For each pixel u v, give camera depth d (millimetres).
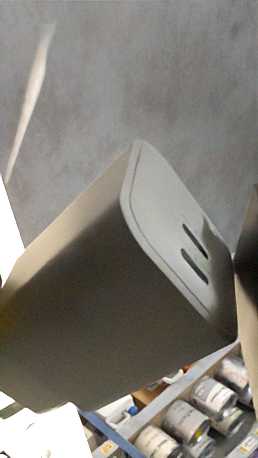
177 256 70
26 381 105
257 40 1608
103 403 100
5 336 86
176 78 1441
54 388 97
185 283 71
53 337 83
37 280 78
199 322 76
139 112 1412
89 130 1317
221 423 2040
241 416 2065
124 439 1633
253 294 86
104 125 1345
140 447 1675
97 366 89
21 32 1036
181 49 1390
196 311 74
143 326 78
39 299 78
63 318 79
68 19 1095
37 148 1230
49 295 76
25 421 475
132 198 66
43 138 1226
